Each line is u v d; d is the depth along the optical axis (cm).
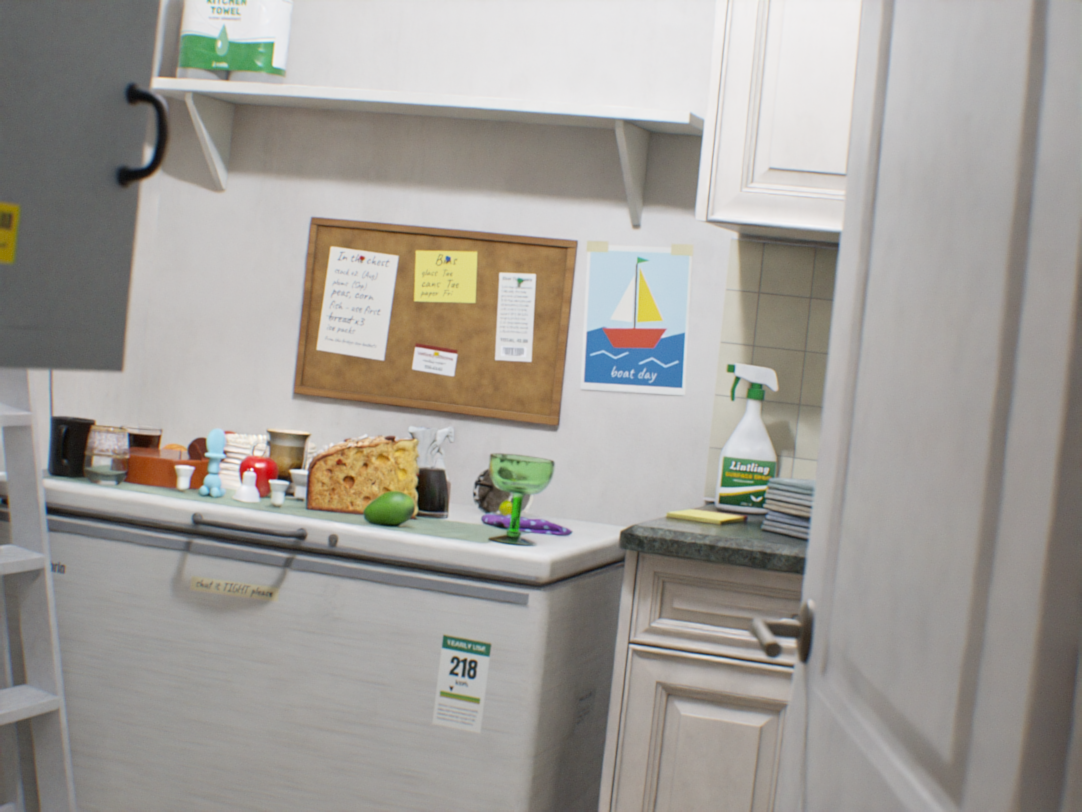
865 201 185.9
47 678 350.3
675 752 328.6
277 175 413.4
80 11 173.5
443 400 401.3
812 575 194.6
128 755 350.8
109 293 181.8
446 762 331.7
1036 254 121.2
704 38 384.5
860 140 191.3
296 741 340.3
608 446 391.5
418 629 333.0
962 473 136.3
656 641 328.8
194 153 419.5
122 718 351.1
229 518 343.4
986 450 130.1
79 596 353.5
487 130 398.7
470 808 330.4
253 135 415.1
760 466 367.7
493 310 397.8
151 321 423.1
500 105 374.6
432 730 332.4
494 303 397.7
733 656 324.7
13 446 350.2
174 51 420.8
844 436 186.3
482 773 329.7
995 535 127.6
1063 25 119.1
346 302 407.6
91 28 175.1
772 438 380.3
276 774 341.6
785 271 379.2
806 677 191.5
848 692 173.8
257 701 342.6
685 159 386.0
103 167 178.8
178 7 420.0
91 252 178.7
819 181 343.6
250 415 415.8
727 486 368.1
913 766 144.7
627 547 327.0
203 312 419.1
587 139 392.2
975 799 122.0
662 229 387.6
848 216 194.4
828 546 187.4
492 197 398.5
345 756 337.4
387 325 404.8
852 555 175.1
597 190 391.7
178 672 347.4
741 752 324.6
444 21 401.4
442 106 379.5
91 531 352.4
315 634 338.9
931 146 157.6
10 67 166.7
